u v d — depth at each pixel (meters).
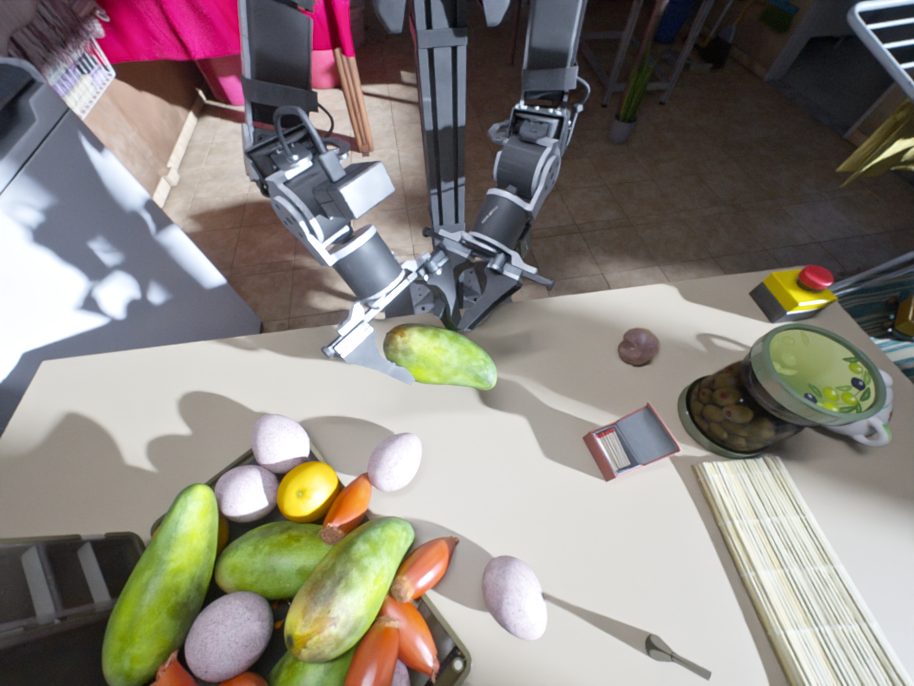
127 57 1.536
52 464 0.446
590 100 2.526
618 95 2.567
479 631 0.360
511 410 0.486
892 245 1.754
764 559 0.388
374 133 2.281
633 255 1.711
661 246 1.745
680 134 2.291
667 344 0.544
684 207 1.903
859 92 2.582
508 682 0.340
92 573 0.321
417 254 1.707
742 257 1.707
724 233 1.796
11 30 0.942
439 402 0.491
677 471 0.444
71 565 0.318
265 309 1.527
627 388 0.504
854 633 0.355
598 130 2.314
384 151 2.174
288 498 0.352
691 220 1.848
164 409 0.484
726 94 2.578
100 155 0.791
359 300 0.340
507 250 0.381
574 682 0.341
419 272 0.369
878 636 0.353
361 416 0.480
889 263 0.703
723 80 2.696
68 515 0.415
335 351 0.334
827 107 2.466
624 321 0.566
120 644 0.251
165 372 0.514
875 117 2.111
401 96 2.545
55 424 0.473
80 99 1.199
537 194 0.366
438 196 0.604
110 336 0.742
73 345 0.663
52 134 0.690
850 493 0.432
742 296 0.595
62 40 1.113
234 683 0.269
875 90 2.598
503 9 0.382
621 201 1.929
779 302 0.548
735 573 0.388
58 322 0.643
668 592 0.379
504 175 0.374
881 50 0.639
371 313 0.345
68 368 0.517
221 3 1.454
